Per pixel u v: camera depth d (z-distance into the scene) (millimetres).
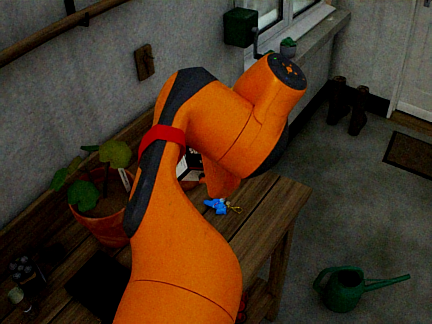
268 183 1118
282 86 489
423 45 2387
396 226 2003
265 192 1092
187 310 294
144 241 346
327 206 2142
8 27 683
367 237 1963
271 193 1087
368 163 2394
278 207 1048
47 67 817
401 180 2267
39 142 879
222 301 317
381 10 2279
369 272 1799
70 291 829
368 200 2159
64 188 974
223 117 469
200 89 464
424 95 2611
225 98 476
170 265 320
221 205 1046
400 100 2766
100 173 959
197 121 465
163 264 322
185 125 445
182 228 346
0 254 836
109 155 808
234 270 347
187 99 454
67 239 979
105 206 896
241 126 475
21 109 796
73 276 861
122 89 1072
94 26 890
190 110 453
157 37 1111
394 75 2513
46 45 789
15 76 748
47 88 841
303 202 1058
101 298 818
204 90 466
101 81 989
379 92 2670
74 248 958
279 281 1370
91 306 801
